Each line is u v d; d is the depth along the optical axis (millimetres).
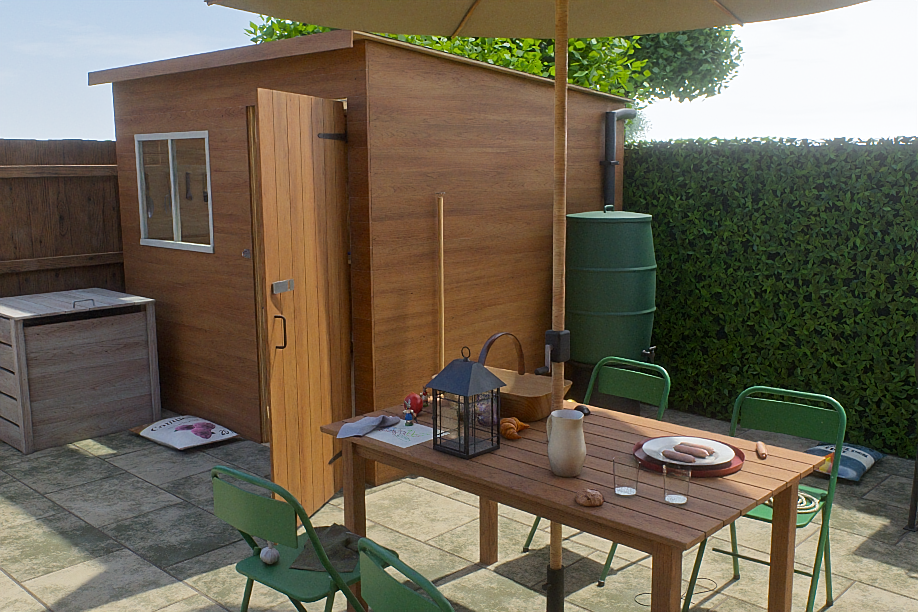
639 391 3761
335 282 4273
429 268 4620
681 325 5724
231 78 4951
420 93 4443
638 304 5013
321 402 4166
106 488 4518
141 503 4314
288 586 2489
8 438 5203
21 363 4971
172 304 5726
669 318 5785
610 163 5562
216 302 5351
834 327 5051
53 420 5162
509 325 5143
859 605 3274
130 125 5822
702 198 5527
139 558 3711
